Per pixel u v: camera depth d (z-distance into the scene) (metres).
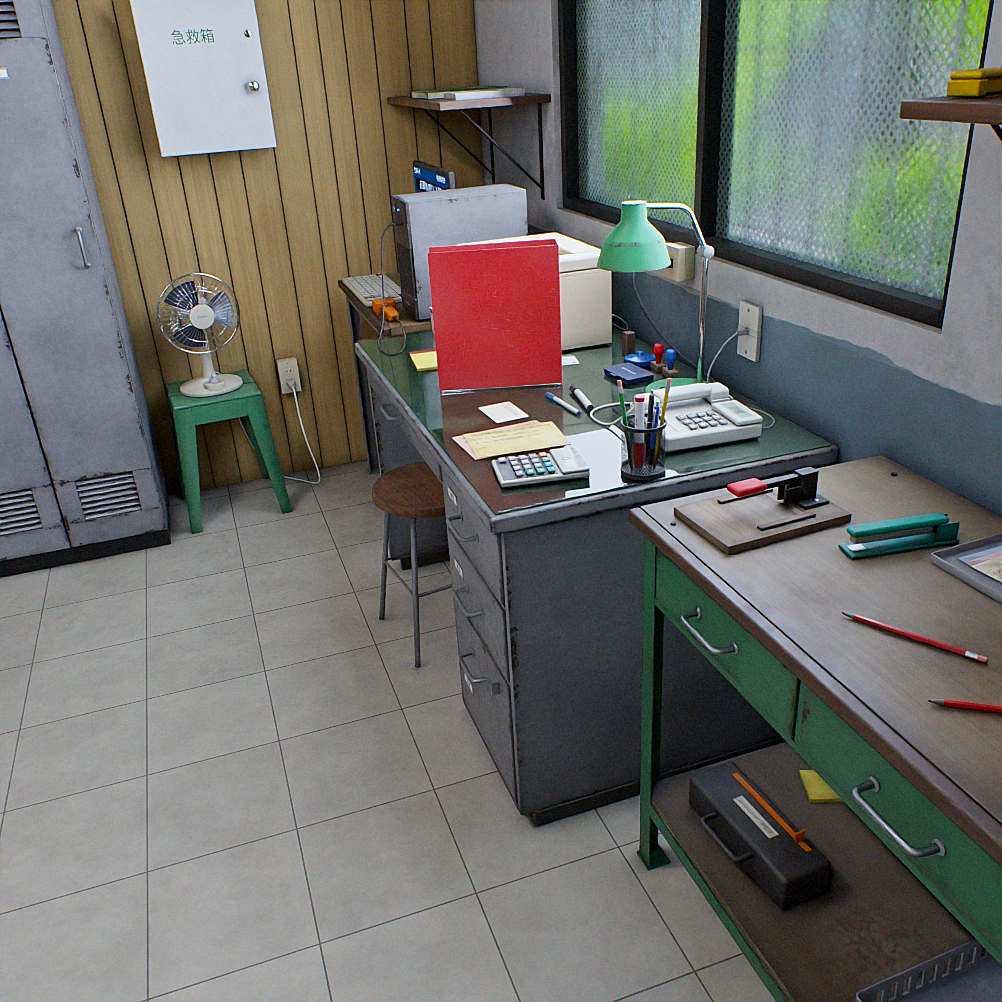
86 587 2.909
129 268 3.143
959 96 1.097
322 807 1.994
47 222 2.602
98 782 2.104
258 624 2.662
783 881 1.455
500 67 3.048
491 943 1.667
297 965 1.648
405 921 1.720
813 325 1.764
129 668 2.500
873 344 1.617
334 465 3.679
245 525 3.241
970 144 1.366
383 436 2.693
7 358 2.709
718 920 1.684
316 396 3.541
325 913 1.746
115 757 2.177
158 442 3.412
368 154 3.251
